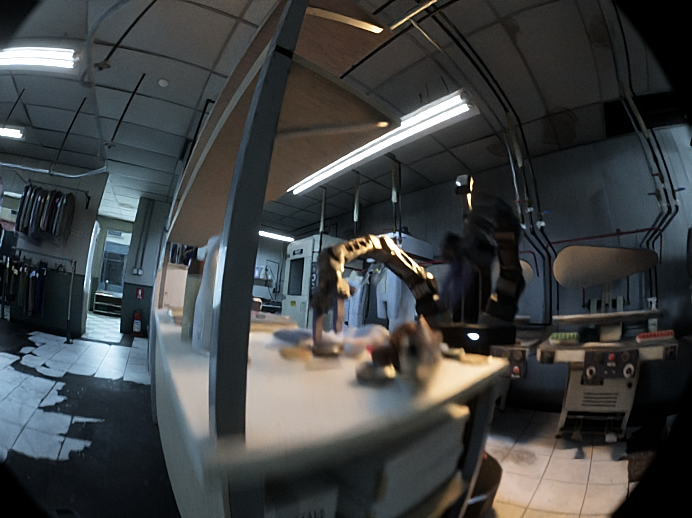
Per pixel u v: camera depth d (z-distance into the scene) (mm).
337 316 632
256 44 522
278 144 501
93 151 2763
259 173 252
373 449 447
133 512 571
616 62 654
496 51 1290
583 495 523
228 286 224
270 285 6304
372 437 280
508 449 1317
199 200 829
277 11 426
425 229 3631
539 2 754
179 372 384
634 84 820
